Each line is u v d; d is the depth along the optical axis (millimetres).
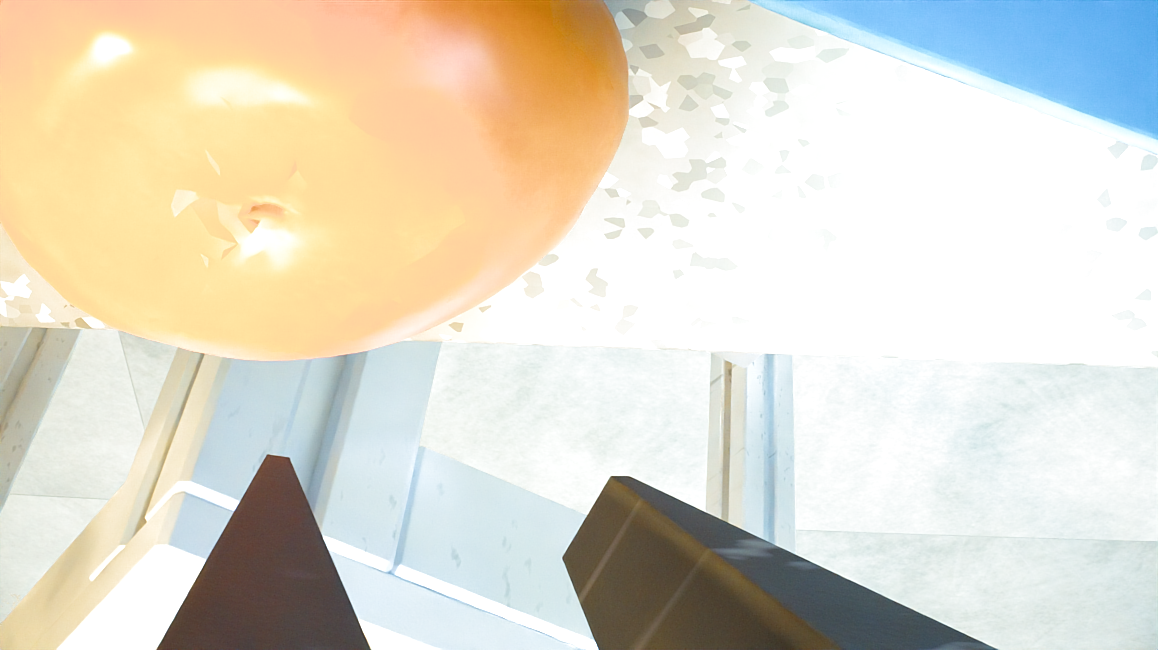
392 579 309
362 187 152
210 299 162
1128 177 209
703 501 1598
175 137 149
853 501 1586
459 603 314
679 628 123
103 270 160
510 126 152
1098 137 205
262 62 145
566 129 157
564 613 329
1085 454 1525
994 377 1463
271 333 165
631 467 1570
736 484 1137
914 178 211
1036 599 1676
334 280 160
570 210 165
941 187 212
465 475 340
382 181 152
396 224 155
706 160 211
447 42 148
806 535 1625
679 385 1492
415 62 147
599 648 132
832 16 144
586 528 134
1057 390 1470
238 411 317
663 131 208
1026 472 1546
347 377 343
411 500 328
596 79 159
